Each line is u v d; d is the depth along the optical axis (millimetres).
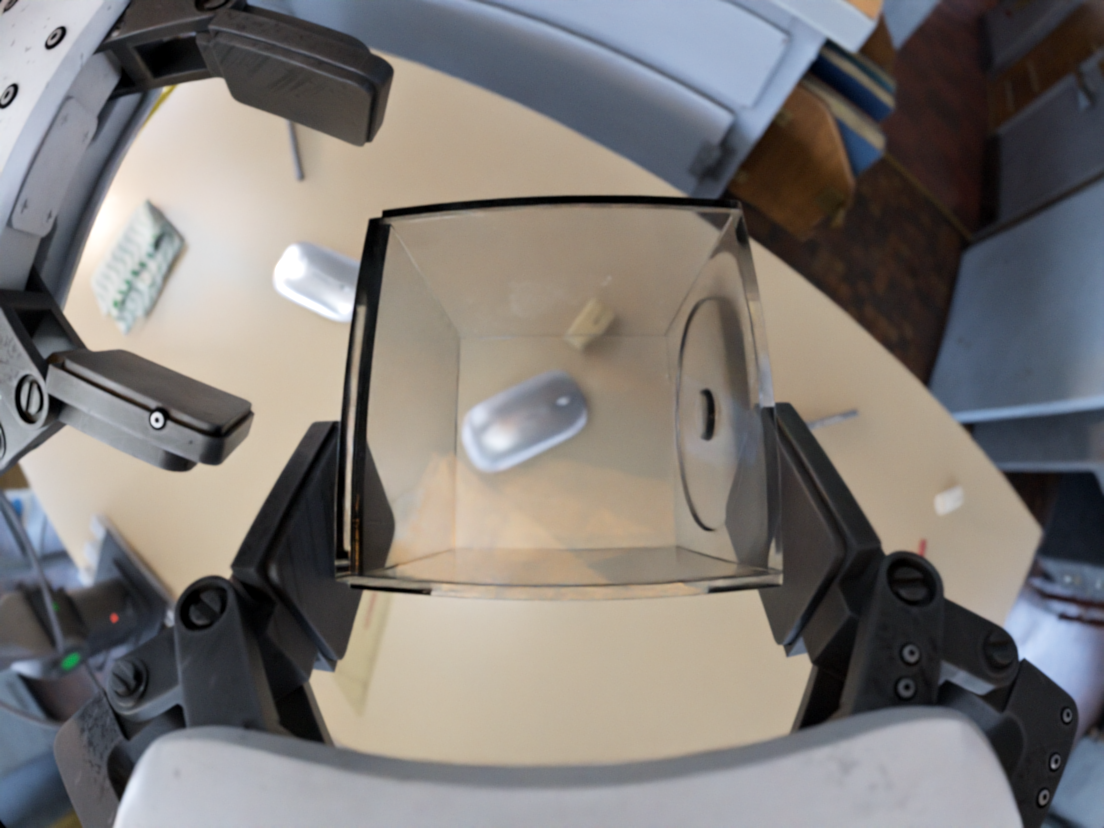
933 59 1382
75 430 385
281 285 385
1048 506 1210
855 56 481
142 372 68
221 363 397
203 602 54
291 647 61
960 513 405
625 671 386
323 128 84
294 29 55
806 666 389
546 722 380
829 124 442
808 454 72
